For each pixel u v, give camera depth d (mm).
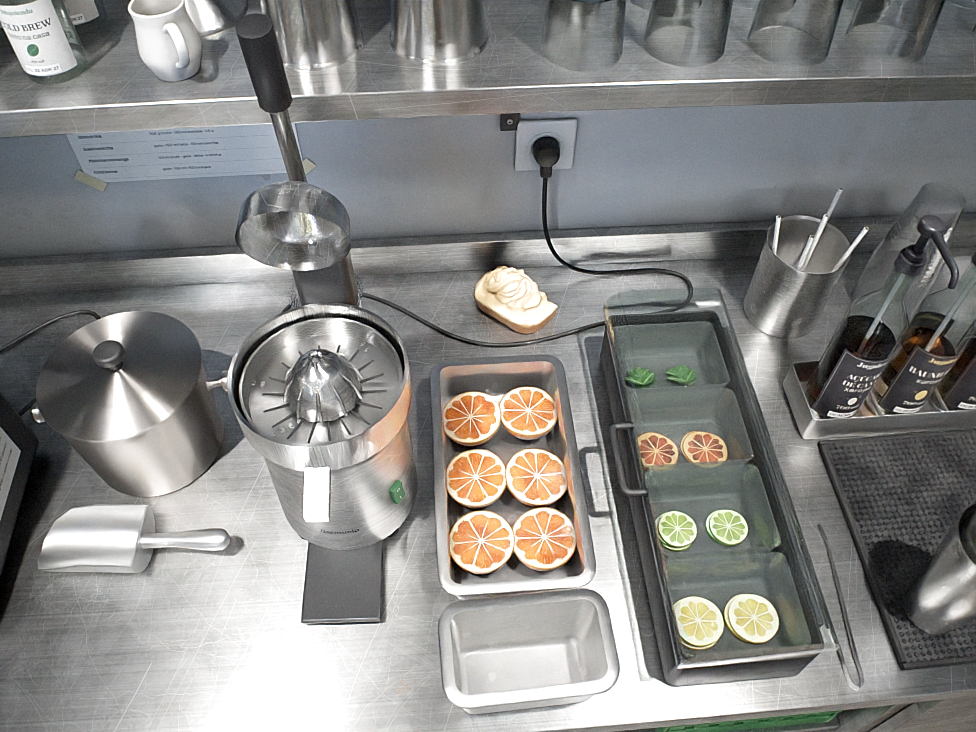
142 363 933
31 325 1184
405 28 760
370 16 832
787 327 1157
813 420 1035
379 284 1239
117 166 1076
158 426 903
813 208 1237
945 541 821
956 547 789
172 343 958
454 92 754
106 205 1128
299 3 722
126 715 849
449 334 1170
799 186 1199
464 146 1098
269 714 852
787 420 1089
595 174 1153
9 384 1117
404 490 934
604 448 1060
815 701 863
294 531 984
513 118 1058
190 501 1007
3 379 1122
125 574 947
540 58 785
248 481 1026
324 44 755
